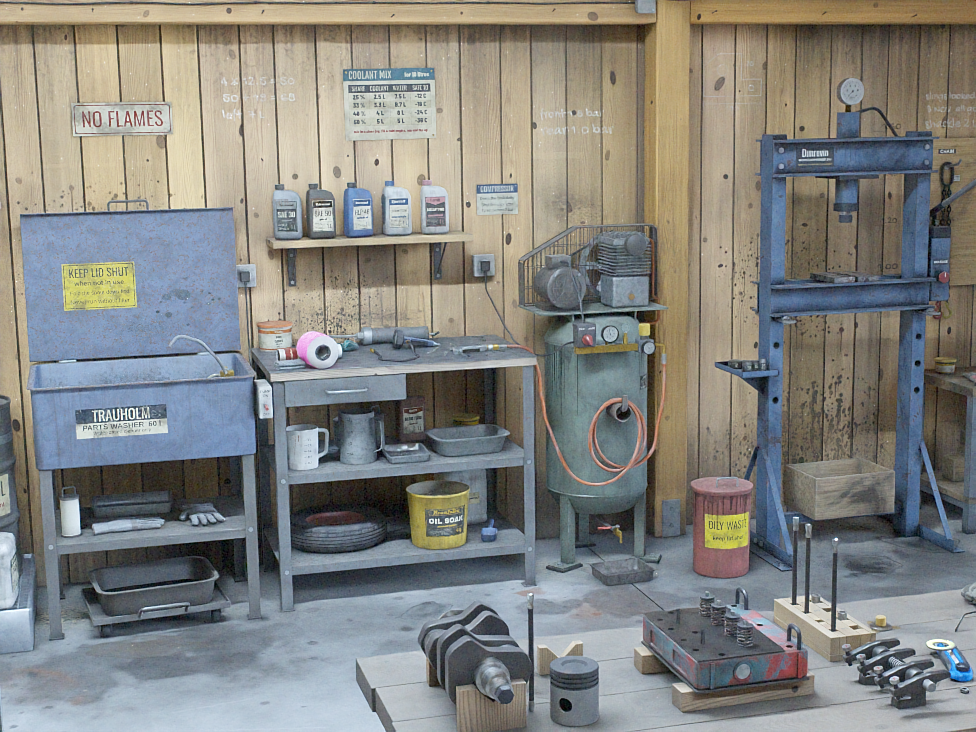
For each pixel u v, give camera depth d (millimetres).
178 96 5519
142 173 5527
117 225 5466
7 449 5195
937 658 2616
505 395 6055
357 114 5703
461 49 5774
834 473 6177
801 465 6123
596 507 5722
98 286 5463
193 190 5588
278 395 5205
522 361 5415
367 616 5274
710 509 5596
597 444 5612
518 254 5972
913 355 5994
